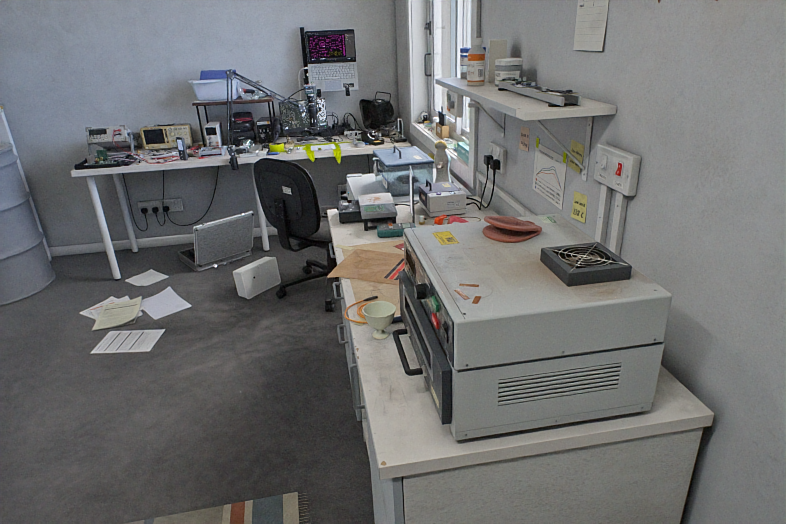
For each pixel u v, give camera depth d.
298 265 3.618
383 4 3.656
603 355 0.924
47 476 1.983
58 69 3.482
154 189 3.882
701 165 0.992
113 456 2.063
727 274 0.958
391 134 3.731
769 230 0.860
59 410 2.327
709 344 1.022
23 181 3.594
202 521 1.771
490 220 1.145
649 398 0.983
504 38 1.845
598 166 1.300
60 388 2.471
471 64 1.659
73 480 1.960
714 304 0.998
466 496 0.980
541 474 0.991
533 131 1.695
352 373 1.345
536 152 1.686
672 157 1.068
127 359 2.667
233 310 3.082
